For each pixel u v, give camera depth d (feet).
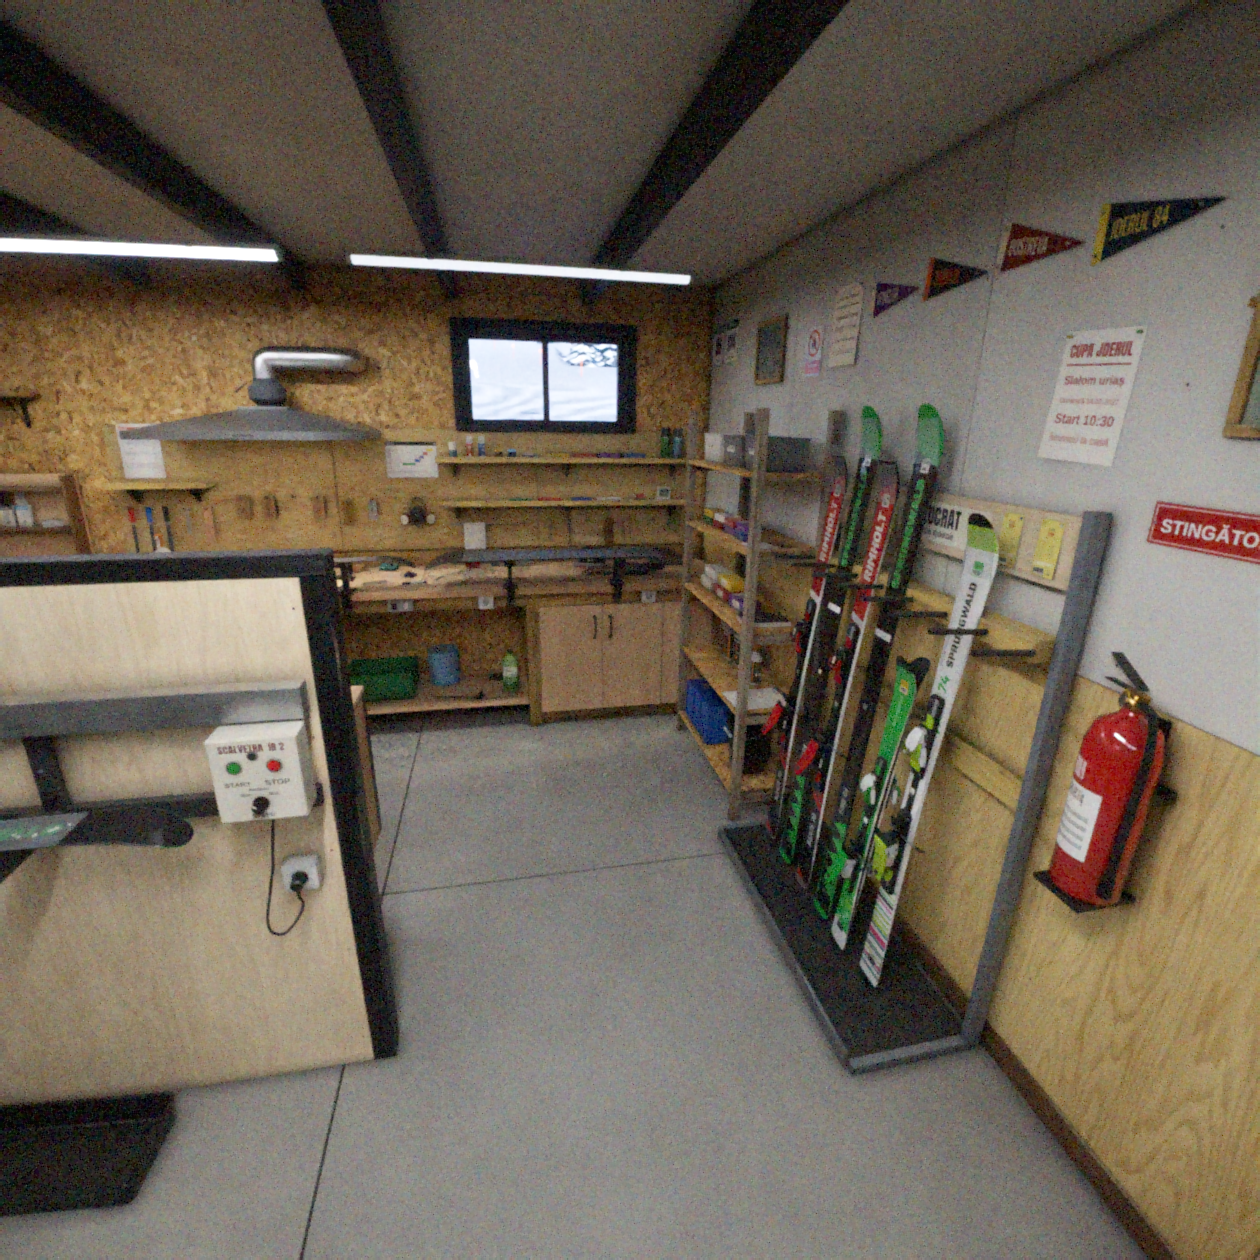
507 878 8.568
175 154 6.558
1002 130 5.522
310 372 11.914
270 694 4.570
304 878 5.114
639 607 12.580
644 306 12.790
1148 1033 4.602
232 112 5.647
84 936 5.064
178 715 4.478
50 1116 5.297
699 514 14.359
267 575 4.536
